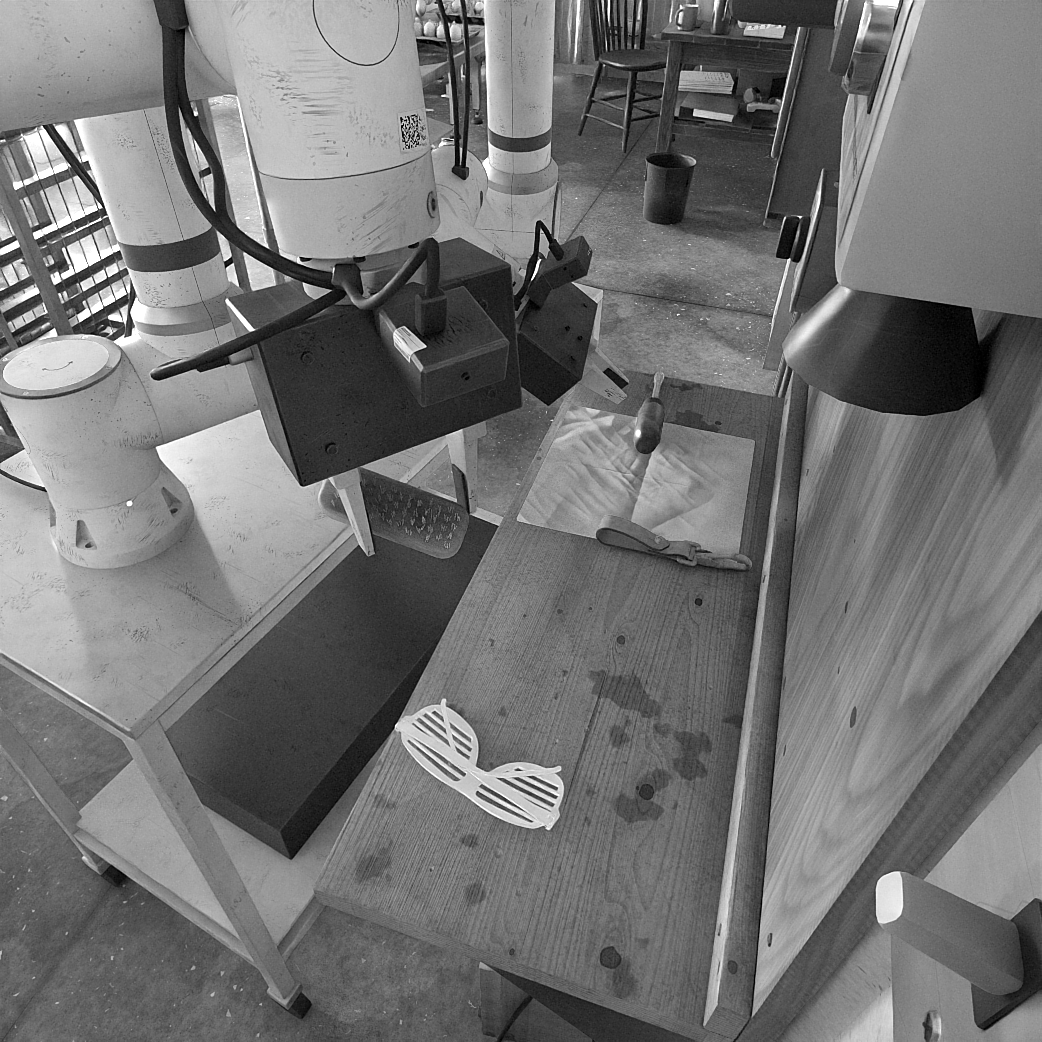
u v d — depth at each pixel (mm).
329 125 314
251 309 373
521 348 795
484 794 576
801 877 395
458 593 1532
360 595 1522
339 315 364
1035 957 104
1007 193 186
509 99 1041
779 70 3469
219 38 317
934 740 256
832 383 286
